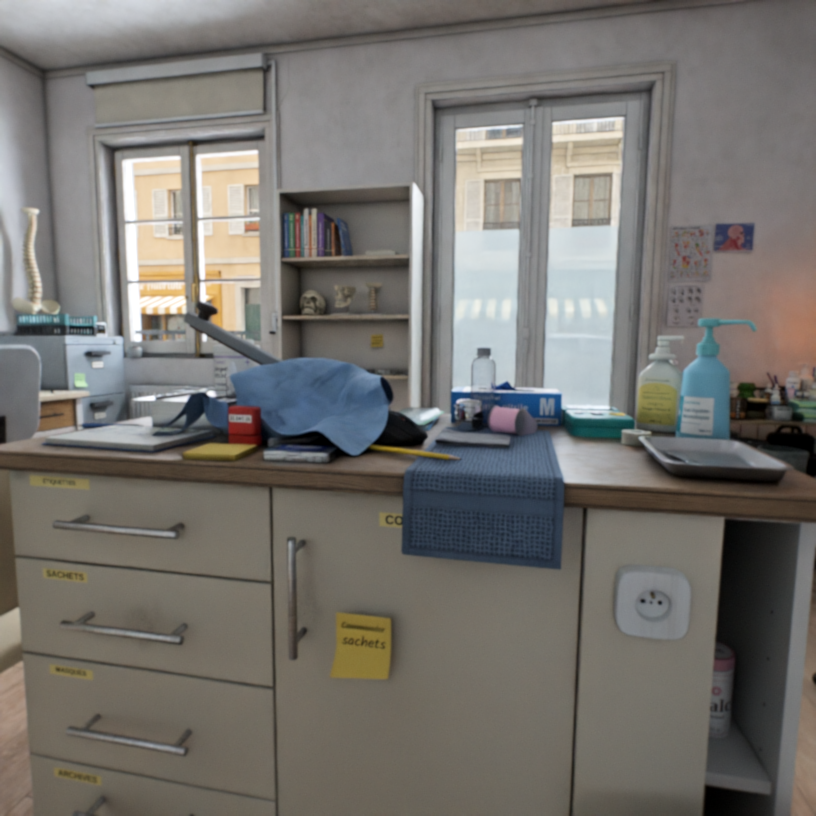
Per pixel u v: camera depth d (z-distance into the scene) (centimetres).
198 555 79.9
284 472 71.3
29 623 87.8
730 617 84.7
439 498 66.1
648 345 309.9
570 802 74.2
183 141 366.9
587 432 96.9
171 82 350.8
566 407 113.0
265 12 303.4
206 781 83.8
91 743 87.7
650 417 103.7
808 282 291.0
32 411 246.4
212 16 307.5
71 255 382.7
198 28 319.3
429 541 66.8
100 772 87.9
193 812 84.9
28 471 84.7
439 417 121.9
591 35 300.2
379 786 77.7
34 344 324.5
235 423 84.0
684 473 66.3
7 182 349.0
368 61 326.5
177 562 80.8
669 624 63.2
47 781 90.5
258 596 78.5
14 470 85.2
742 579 80.7
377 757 77.3
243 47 339.3
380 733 76.8
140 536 81.6
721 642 88.0
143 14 306.2
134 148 378.3
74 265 383.0
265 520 77.0
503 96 314.8
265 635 79.0
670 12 291.2
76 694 87.3
